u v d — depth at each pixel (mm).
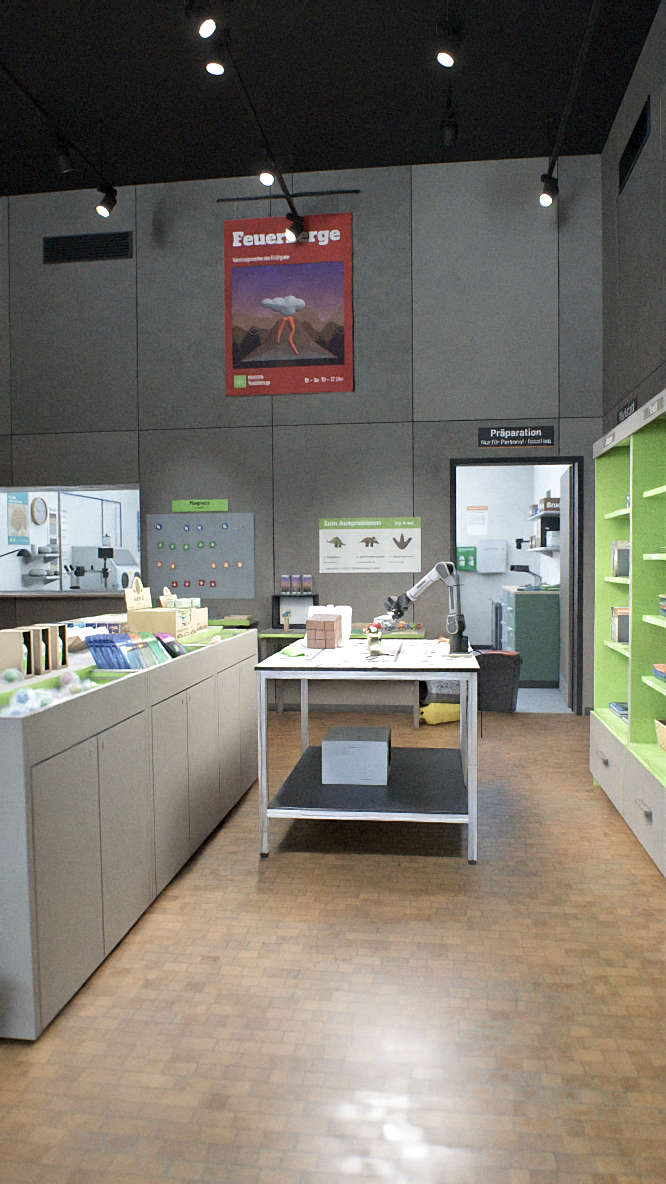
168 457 6809
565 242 6323
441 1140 1716
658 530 3541
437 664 3389
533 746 5420
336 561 6665
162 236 6727
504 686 6610
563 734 5780
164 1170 1631
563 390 6380
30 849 2052
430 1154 1674
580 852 3441
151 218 6732
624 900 2944
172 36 4784
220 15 4600
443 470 6528
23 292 6903
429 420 6523
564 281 6339
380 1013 2221
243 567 6756
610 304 6011
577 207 6299
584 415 6369
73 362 6876
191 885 3125
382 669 3312
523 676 7866
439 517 6550
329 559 6672
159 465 6822
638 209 5113
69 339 6871
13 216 6883
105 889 2508
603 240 6233
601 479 4383
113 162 6335
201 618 4390
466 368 6467
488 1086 1897
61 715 2230
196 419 6764
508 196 6361
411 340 6511
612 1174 1606
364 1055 2027
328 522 6658
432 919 2812
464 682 4389
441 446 6521
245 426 6720
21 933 2048
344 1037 2107
